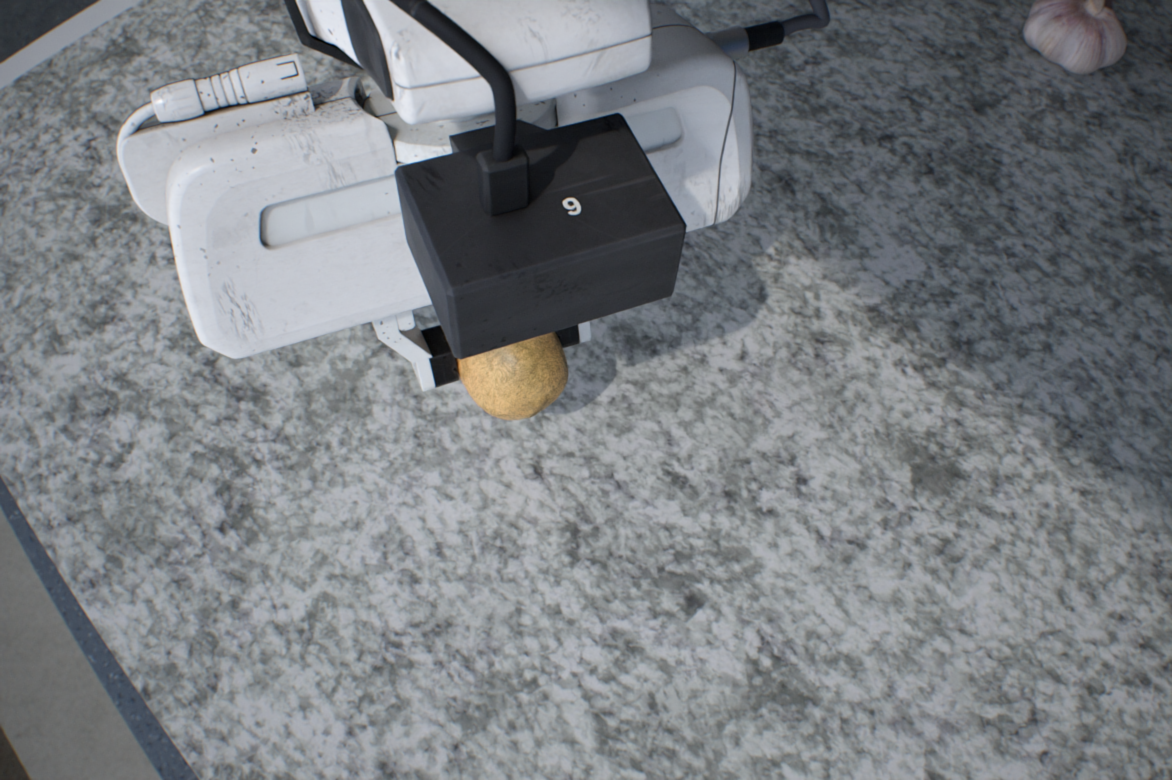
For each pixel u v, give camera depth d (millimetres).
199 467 432
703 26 578
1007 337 462
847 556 406
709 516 416
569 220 258
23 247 499
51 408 448
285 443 437
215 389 452
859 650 386
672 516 417
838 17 581
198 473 430
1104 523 412
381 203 316
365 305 334
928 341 461
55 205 514
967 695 376
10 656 1228
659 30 333
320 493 424
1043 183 511
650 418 441
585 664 385
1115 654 383
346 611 397
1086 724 369
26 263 494
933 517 415
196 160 284
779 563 405
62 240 501
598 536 412
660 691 379
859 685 379
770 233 496
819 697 377
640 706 376
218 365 459
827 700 376
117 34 587
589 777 363
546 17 226
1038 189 509
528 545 411
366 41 244
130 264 491
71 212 511
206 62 569
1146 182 512
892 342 461
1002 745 366
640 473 427
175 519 419
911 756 365
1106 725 369
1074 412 440
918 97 545
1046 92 547
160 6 599
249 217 298
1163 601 394
